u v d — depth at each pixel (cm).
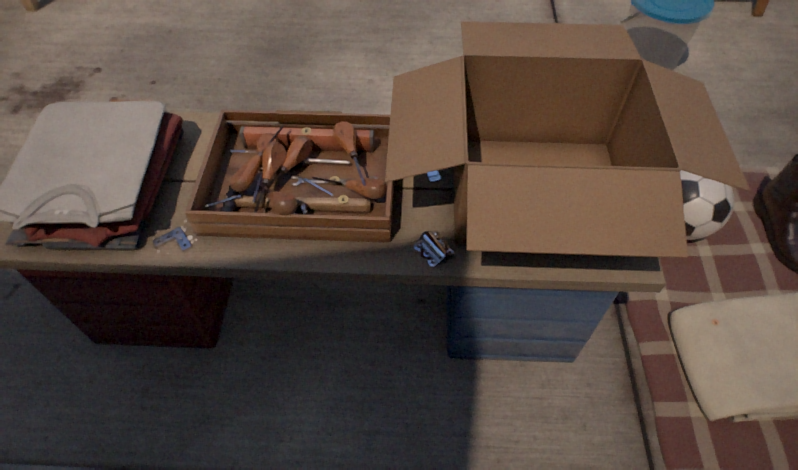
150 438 130.1
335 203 112.5
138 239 110.9
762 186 176.0
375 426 131.9
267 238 112.1
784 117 196.6
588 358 142.3
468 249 88.2
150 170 113.2
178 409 134.2
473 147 126.7
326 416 133.3
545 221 89.2
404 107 106.8
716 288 154.1
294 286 155.0
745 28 228.7
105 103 121.6
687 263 159.0
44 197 105.8
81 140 114.9
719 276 156.4
